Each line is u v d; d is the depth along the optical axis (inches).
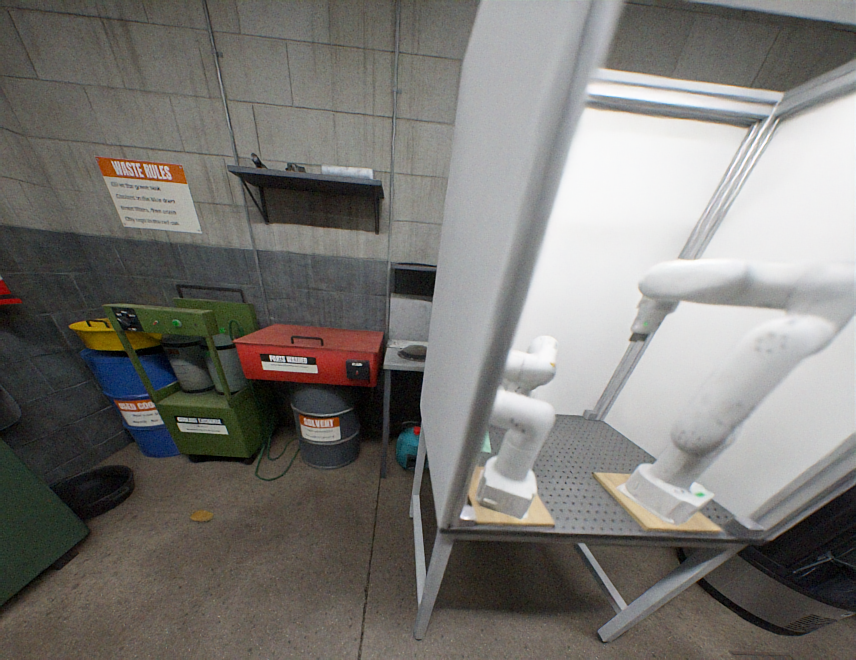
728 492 27.22
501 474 23.88
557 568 50.01
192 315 46.92
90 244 58.99
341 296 64.80
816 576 40.72
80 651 34.74
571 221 30.12
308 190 52.88
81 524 45.24
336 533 53.10
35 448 53.63
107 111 47.80
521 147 10.51
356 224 56.87
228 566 45.80
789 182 24.15
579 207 29.42
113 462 66.18
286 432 83.82
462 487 19.96
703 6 41.42
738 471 26.54
